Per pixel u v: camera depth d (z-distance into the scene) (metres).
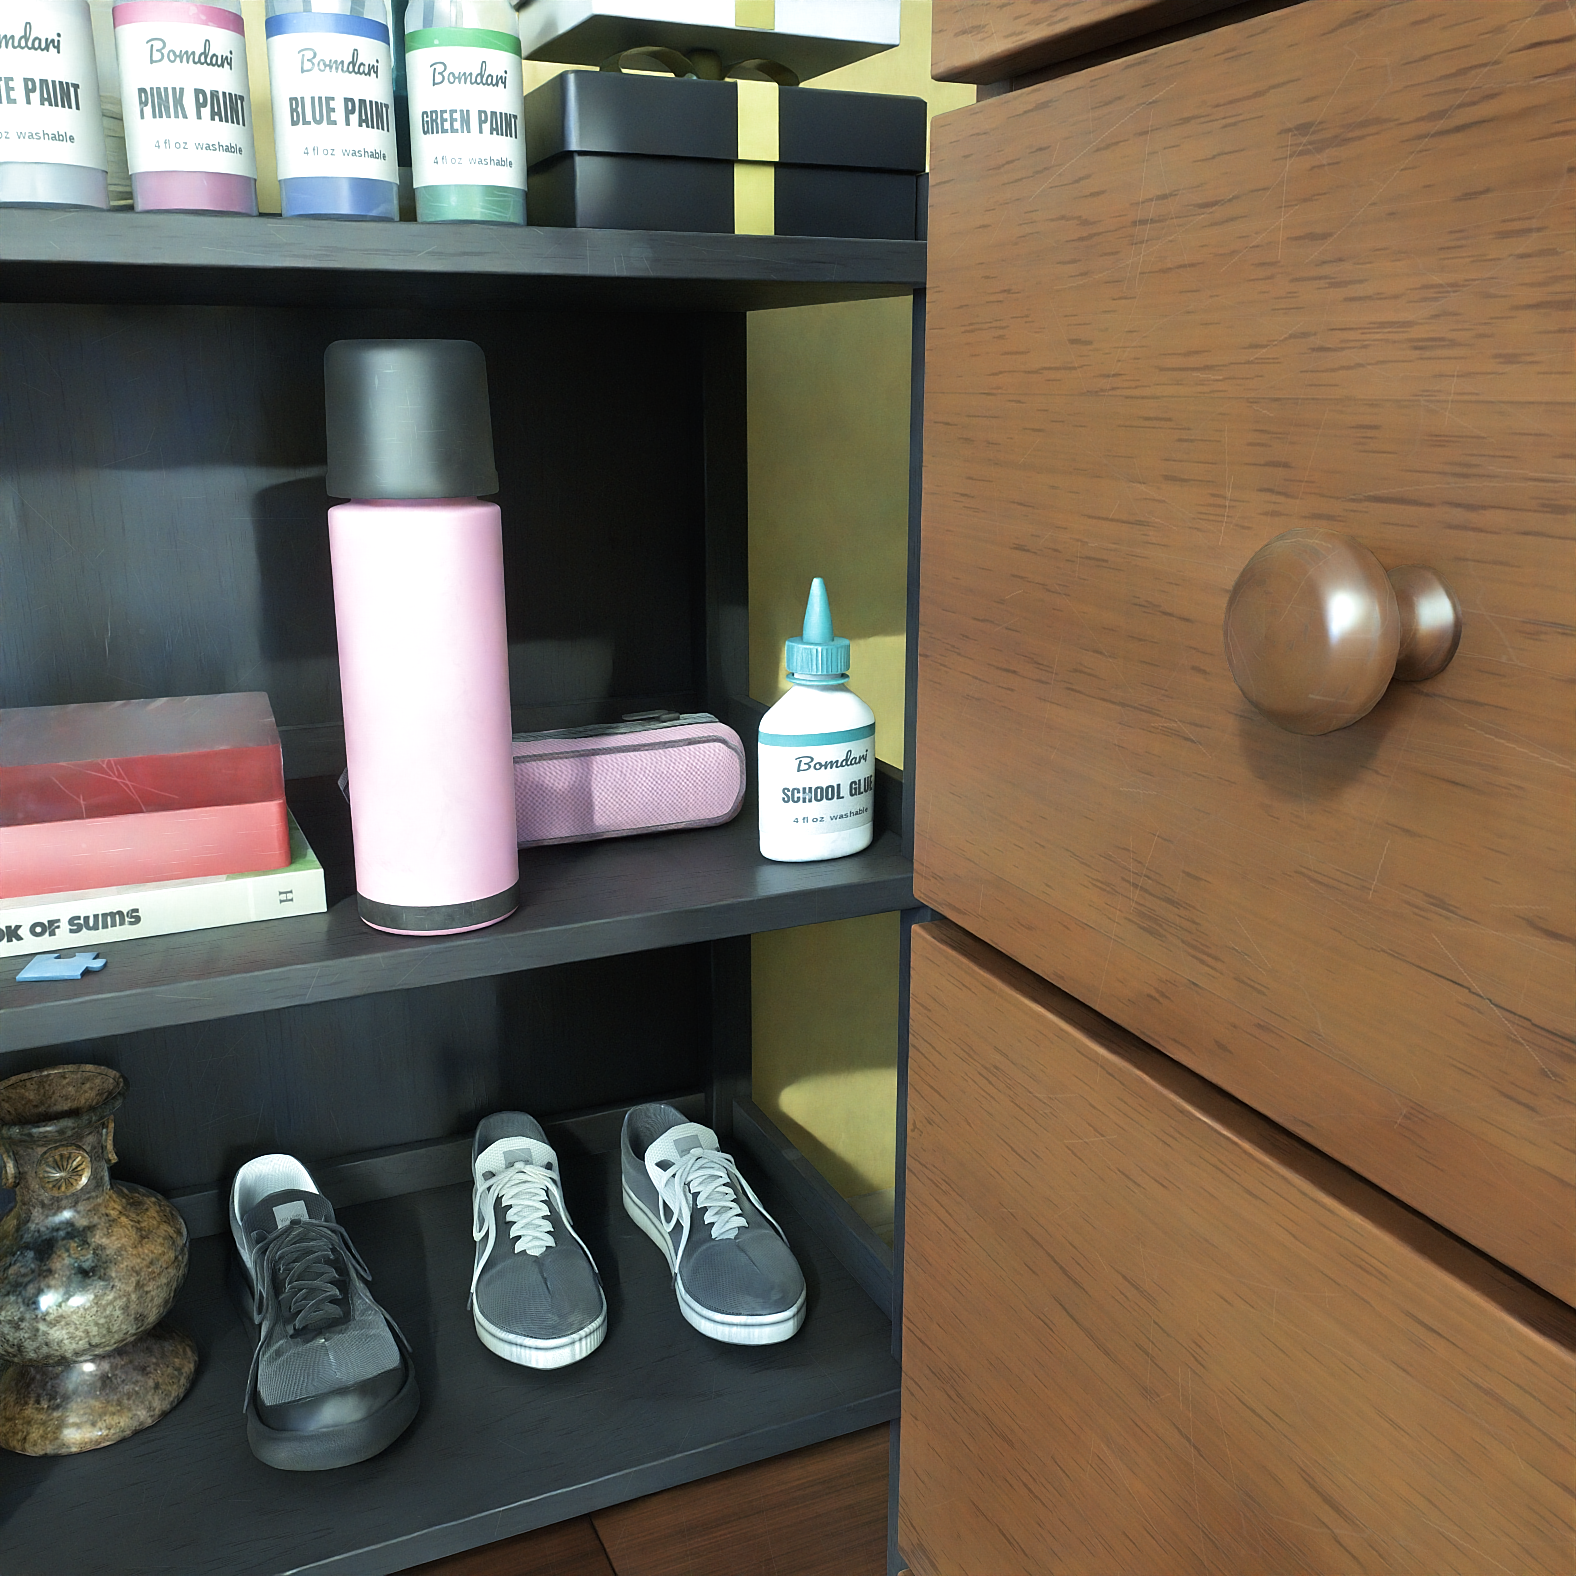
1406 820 0.268
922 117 0.654
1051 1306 0.396
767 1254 0.852
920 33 0.990
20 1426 0.749
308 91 0.553
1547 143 0.228
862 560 1.064
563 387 0.918
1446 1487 0.276
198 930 0.651
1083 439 0.343
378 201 0.574
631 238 0.597
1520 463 0.239
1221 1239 0.329
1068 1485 0.398
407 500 0.602
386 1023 0.969
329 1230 0.819
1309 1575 0.314
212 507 0.854
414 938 0.641
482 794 0.636
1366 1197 0.297
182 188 0.548
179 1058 0.921
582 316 0.913
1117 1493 0.377
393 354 0.582
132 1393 0.766
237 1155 0.950
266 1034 0.939
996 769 0.393
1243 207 0.289
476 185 0.588
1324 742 0.284
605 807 0.754
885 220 0.663
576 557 0.947
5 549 0.817
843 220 0.655
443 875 0.635
